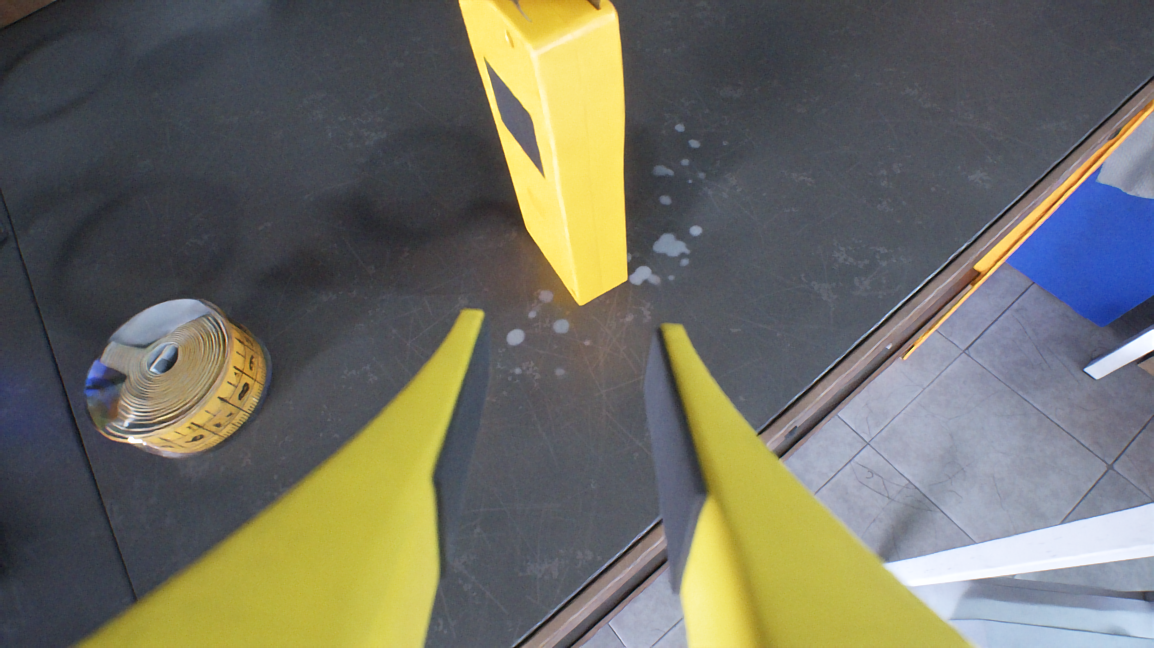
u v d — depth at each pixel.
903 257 0.267
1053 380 1.075
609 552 0.222
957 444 1.043
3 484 0.263
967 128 0.297
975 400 1.075
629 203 0.298
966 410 1.068
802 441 0.799
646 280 0.276
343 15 0.399
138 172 0.349
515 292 0.281
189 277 0.307
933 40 0.329
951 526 0.982
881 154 0.295
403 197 0.316
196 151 0.352
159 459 0.260
